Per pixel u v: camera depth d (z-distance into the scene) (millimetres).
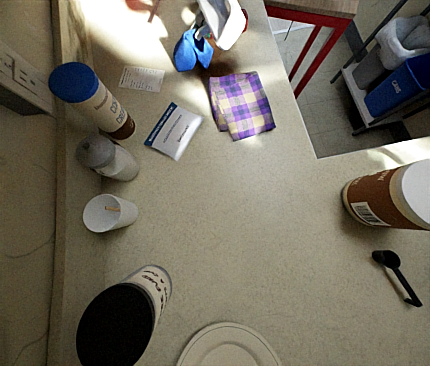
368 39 1220
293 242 390
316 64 843
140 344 240
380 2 1388
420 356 344
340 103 1520
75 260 310
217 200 414
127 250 387
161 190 420
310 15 683
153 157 440
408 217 291
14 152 270
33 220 275
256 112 451
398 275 354
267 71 502
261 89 460
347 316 358
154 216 405
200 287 369
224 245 389
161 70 502
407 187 284
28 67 277
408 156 438
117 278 374
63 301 278
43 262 278
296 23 1732
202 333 334
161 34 535
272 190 419
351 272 376
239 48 522
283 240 392
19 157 275
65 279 286
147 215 406
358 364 341
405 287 350
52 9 419
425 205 278
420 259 383
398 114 1322
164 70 502
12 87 246
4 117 268
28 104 273
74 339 287
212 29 400
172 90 488
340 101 1524
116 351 238
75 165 352
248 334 334
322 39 1683
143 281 288
